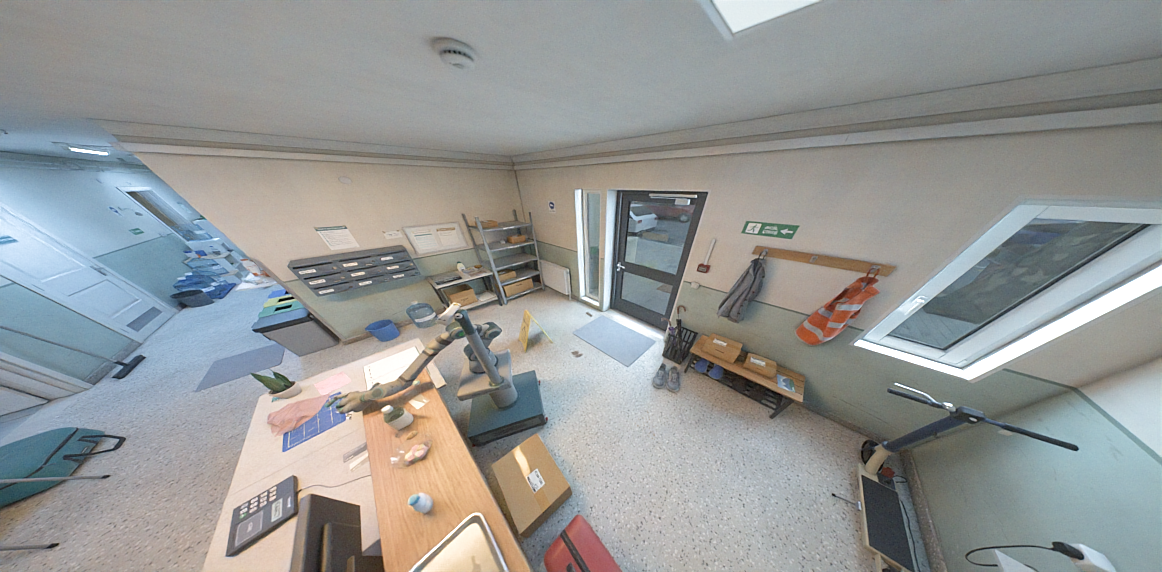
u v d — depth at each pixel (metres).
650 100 0.975
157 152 1.448
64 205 2.812
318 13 0.481
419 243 2.697
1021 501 0.968
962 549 1.048
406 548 0.646
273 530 0.814
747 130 1.323
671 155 1.651
